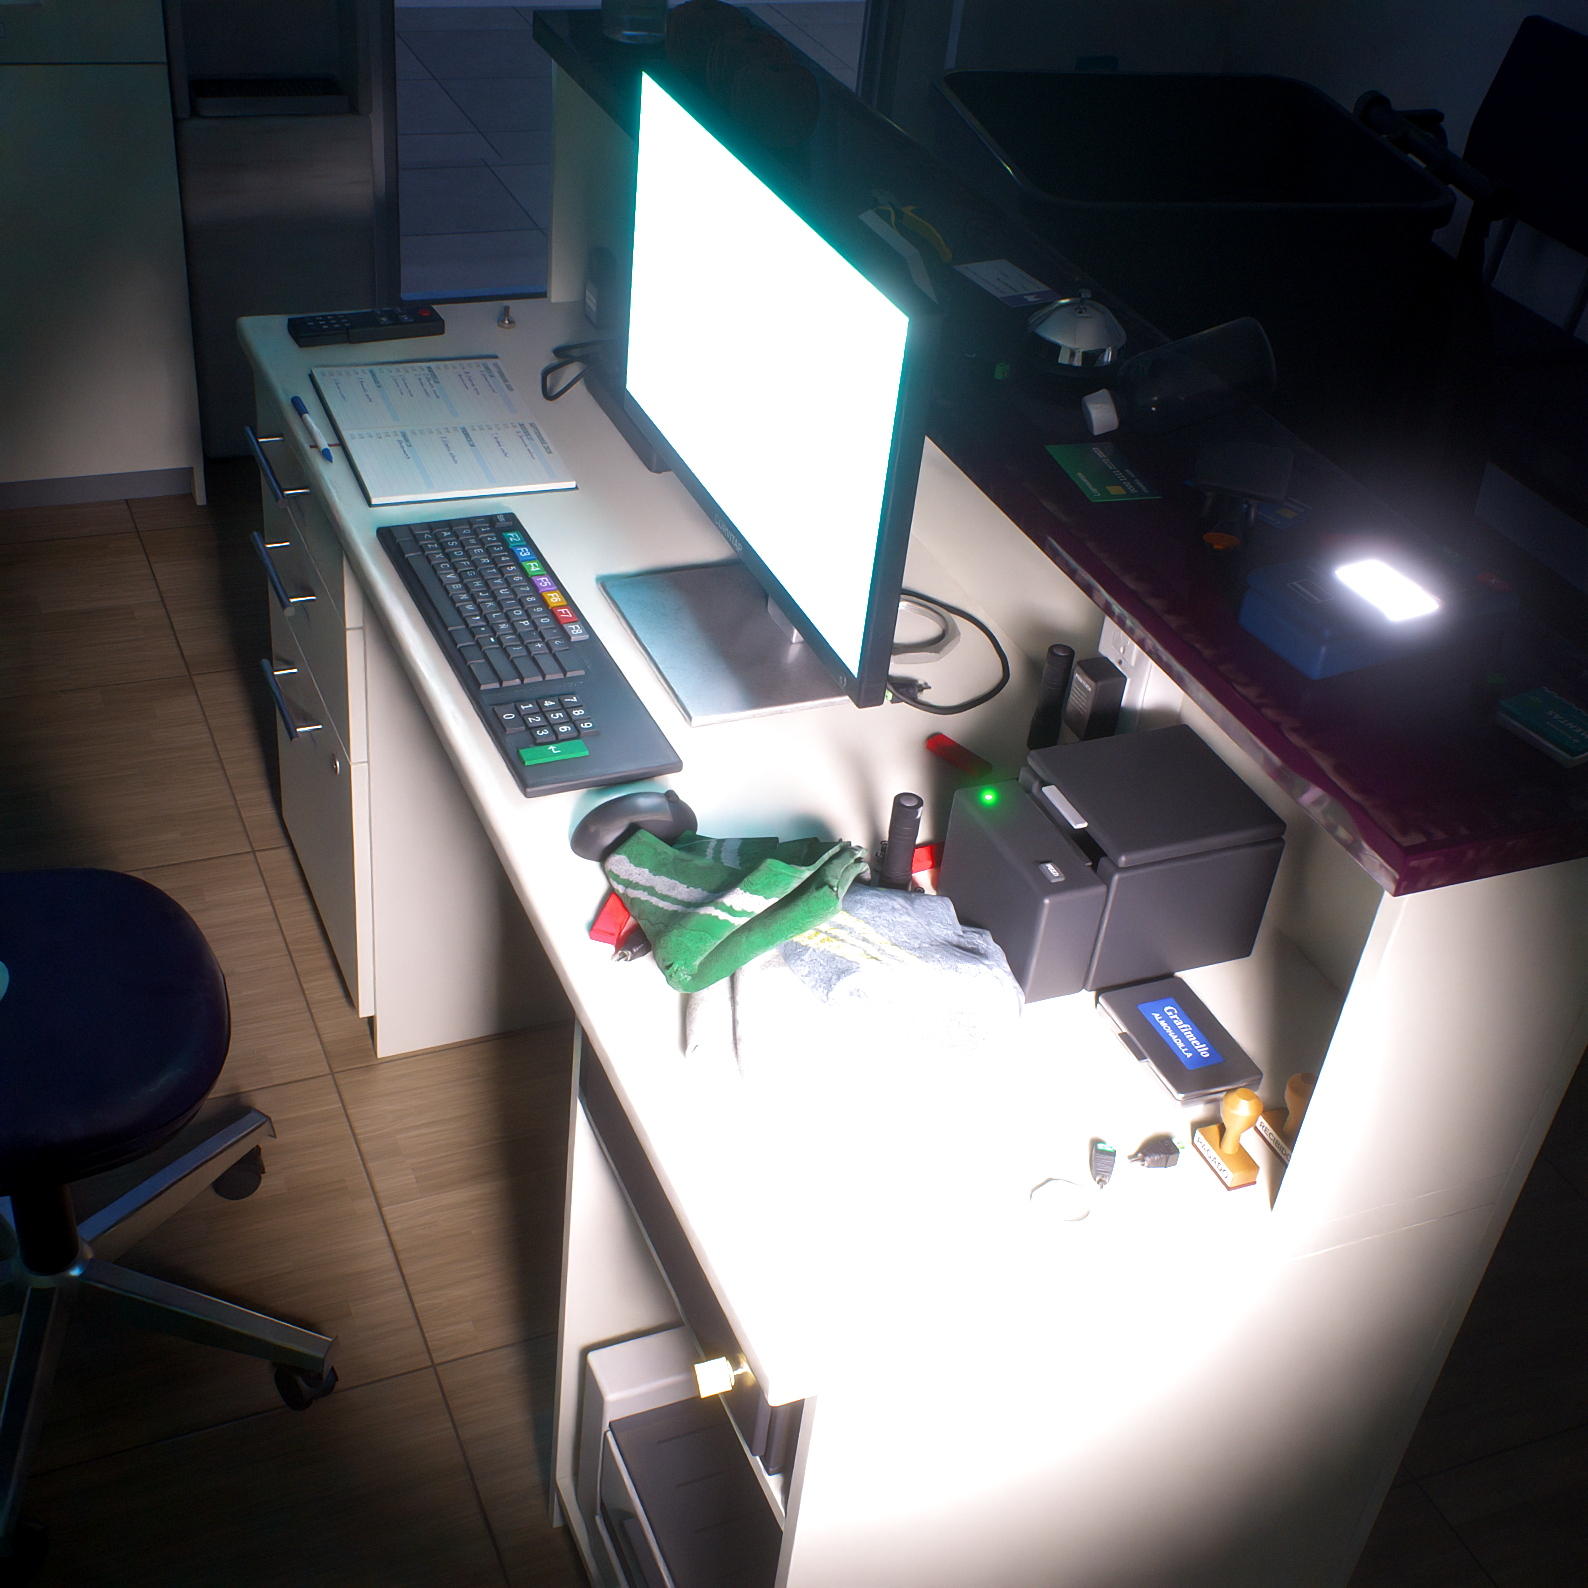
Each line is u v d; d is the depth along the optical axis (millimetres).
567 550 1946
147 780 2848
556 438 2133
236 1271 2174
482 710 1691
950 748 1721
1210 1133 1365
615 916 1497
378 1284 2177
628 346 1918
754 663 1793
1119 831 1438
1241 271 2641
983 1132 1368
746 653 1806
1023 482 1439
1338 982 1523
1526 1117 1352
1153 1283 1295
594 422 2172
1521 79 3570
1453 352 2807
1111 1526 1464
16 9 2922
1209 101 3039
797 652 1815
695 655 1795
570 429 2153
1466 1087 1301
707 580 1903
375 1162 2315
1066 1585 1489
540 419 2165
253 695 3040
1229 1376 1403
